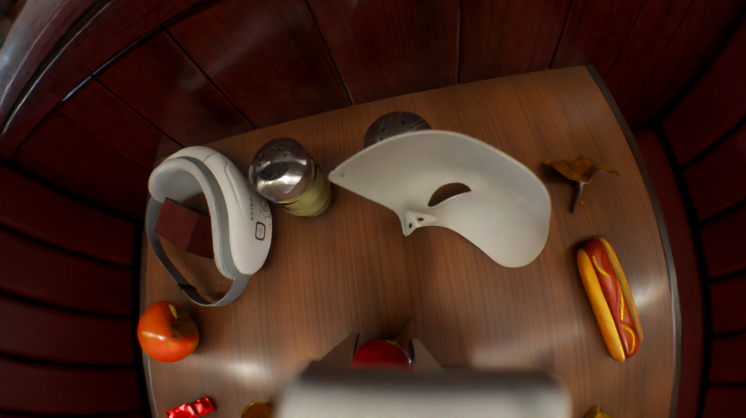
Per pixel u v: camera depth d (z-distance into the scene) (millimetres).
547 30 267
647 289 180
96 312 496
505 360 204
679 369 107
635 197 229
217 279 308
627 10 220
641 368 139
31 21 155
